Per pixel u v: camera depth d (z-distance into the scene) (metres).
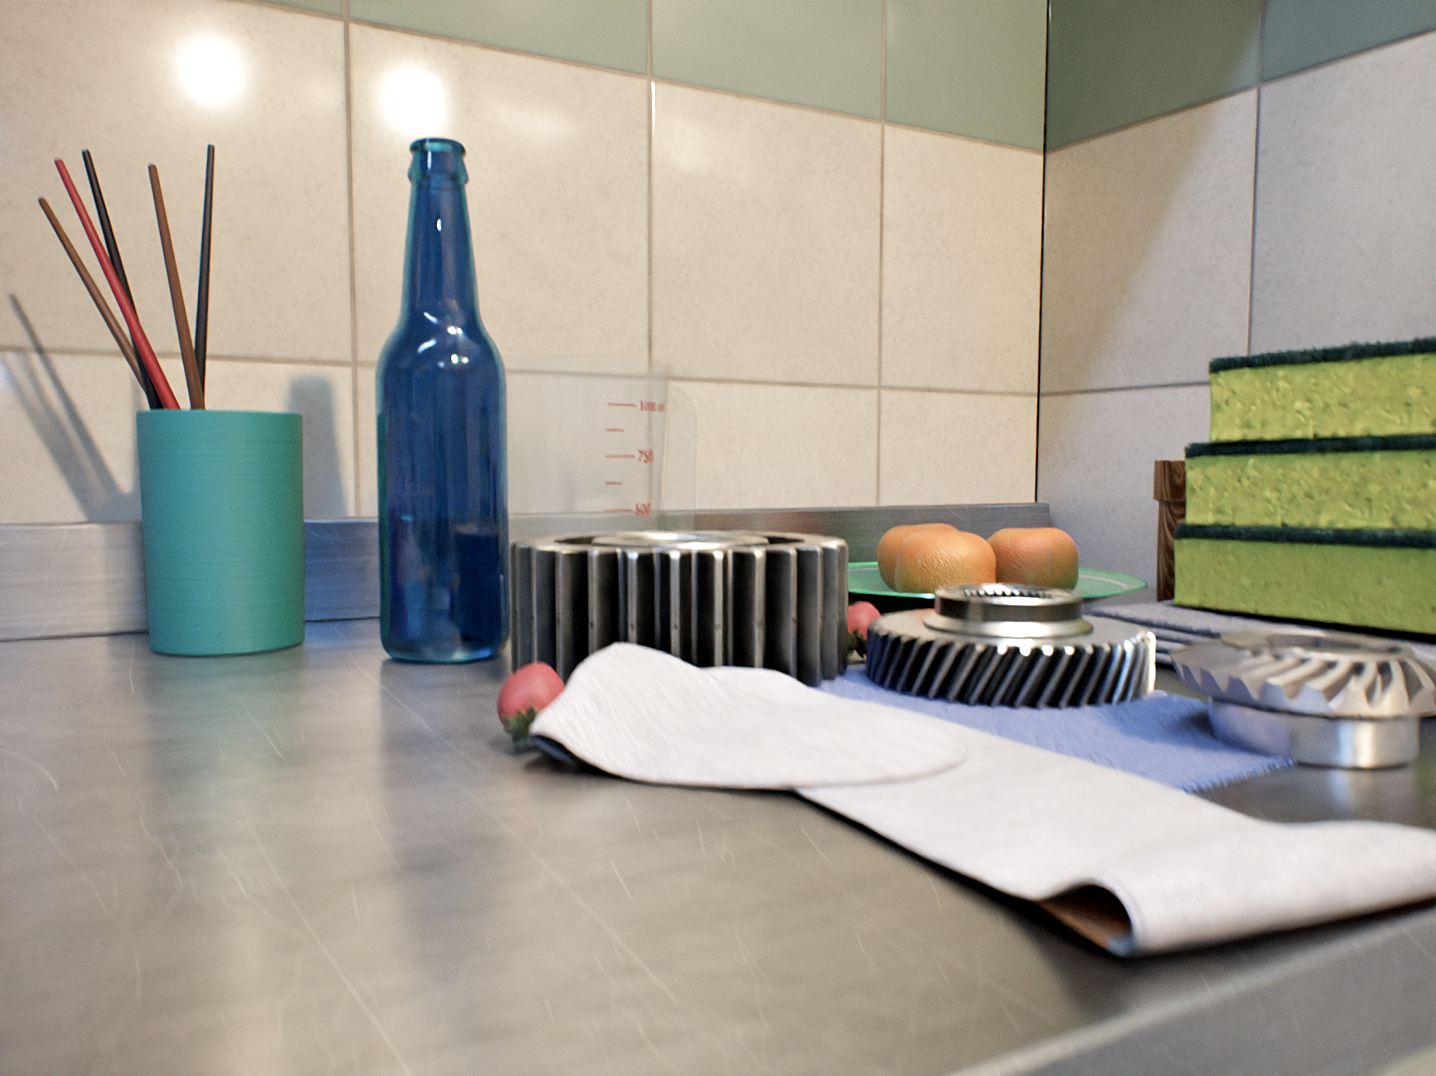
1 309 0.595
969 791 0.310
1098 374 0.913
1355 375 0.502
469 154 0.712
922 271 0.899
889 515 0.864
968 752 0.354
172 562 0.535
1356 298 0.728
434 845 0.276
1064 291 0.941
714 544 0.469
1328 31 0.737
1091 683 0.427
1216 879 0.219
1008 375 0.952
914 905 0.240
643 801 0.313
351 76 0.674
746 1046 0.182
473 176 0.715
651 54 0.770
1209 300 0.821
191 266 0.638
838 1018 0.191
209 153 0.523
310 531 0.654
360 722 0.406
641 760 0.341
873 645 0.476
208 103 0.637
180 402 0.641
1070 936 0.224
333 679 0.486
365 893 0.245
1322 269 0.747
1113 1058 0.188
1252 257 0.792
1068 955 0.216
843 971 0.209
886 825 0.283
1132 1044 0.190
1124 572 0.898
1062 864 0.253
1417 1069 0.260
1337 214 0.737
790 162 0.830
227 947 0.218
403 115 0.691
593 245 0.758
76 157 0.607
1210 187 0.817
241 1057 0.178
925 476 0.915
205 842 0.278
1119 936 0.219
